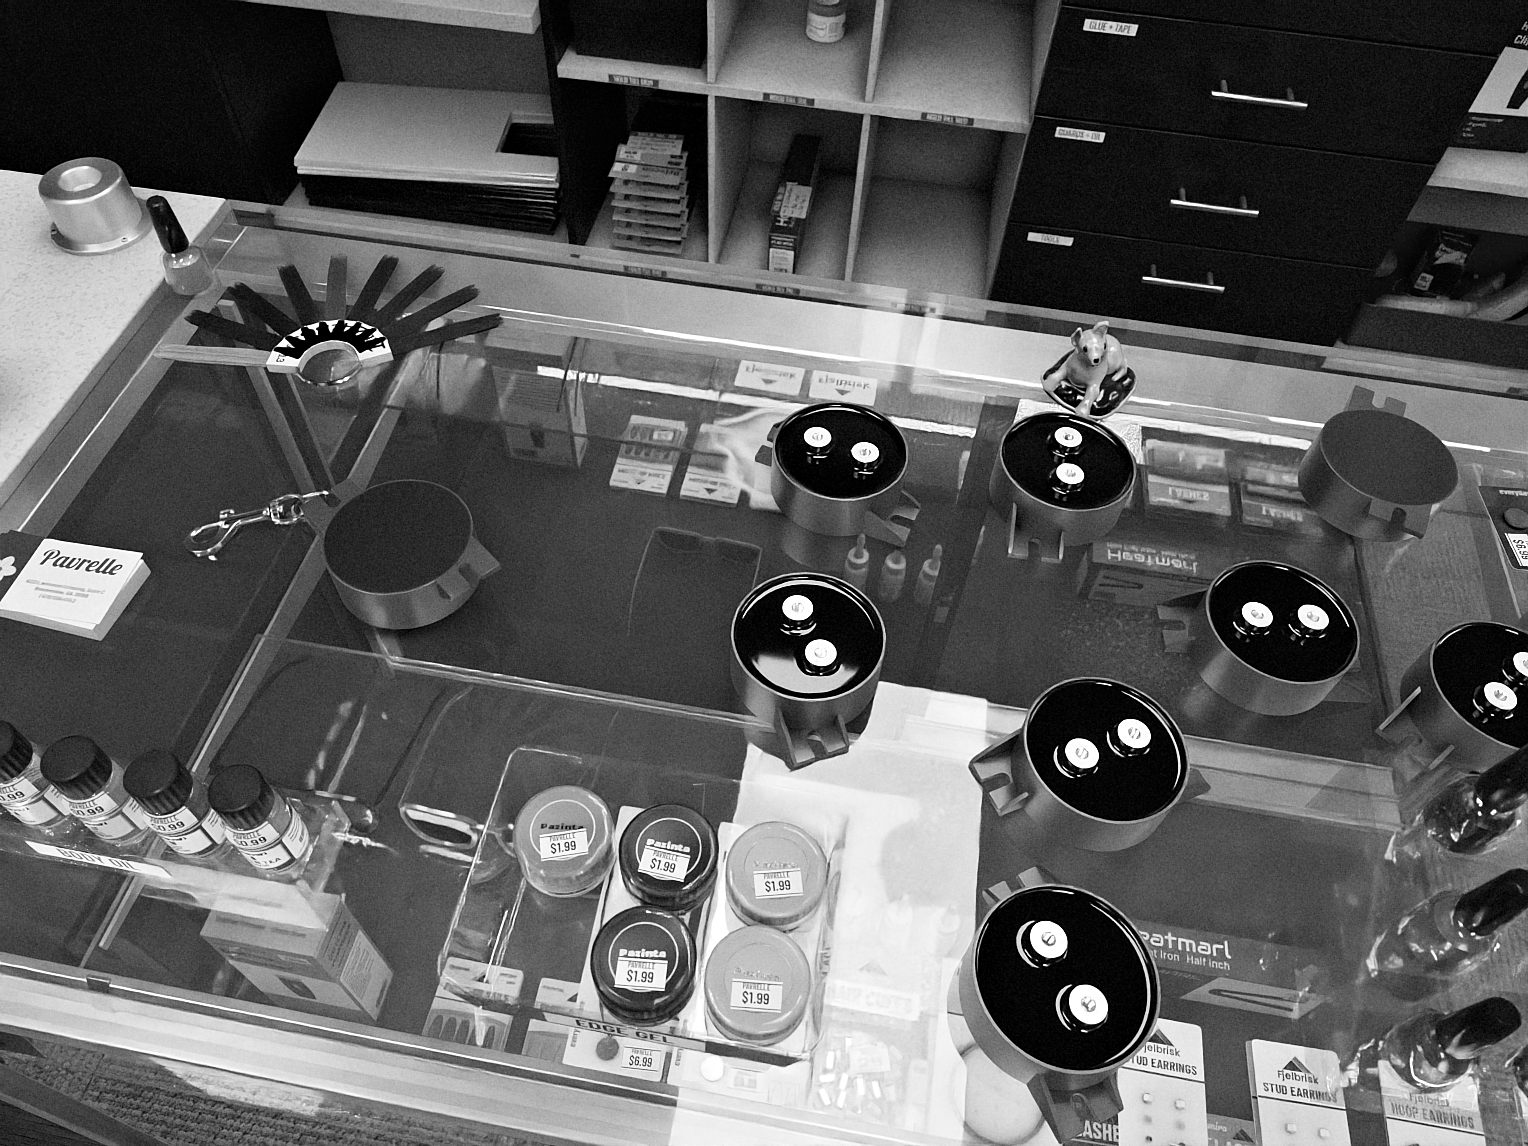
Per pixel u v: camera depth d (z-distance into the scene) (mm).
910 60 1860
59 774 491
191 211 868
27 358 763
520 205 2116
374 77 2333
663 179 2000
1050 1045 480
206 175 2087
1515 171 1717
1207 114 1672
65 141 2079
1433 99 1597
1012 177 1893
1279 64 1595
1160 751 570
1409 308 1966
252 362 760
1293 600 631
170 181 2112
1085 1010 483
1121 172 1770
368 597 608
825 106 1789
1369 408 718
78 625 618
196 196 880
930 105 1776
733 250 2147
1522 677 598
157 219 755
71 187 830
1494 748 578
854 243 1990
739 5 1909
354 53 2297
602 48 1821
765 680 588
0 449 711
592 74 1814
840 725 595
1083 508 668
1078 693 589
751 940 501
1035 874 555
